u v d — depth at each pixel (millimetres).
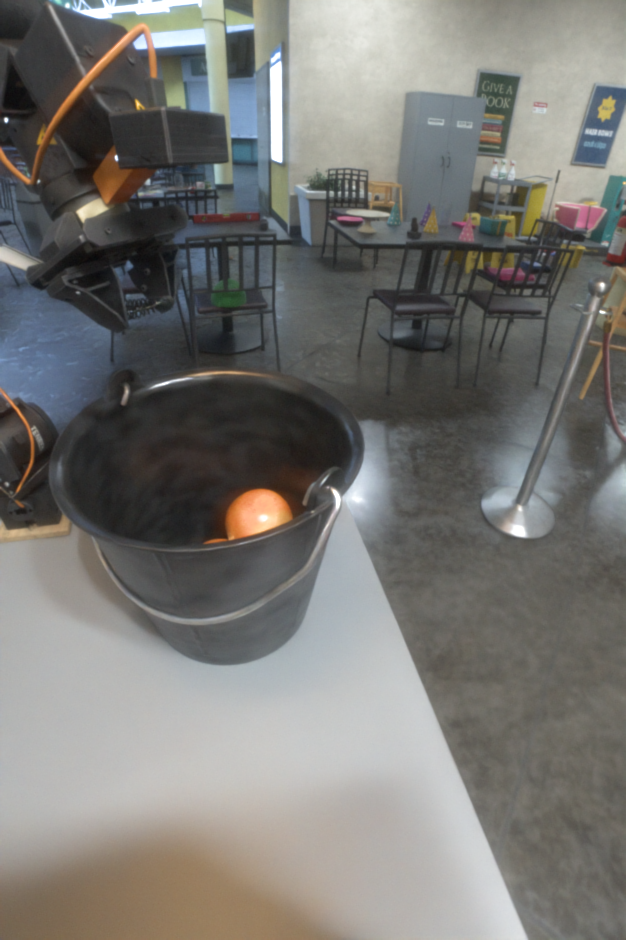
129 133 266
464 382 2844
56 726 473
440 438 2343
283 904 365
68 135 287
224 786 439
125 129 265
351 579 662
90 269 329
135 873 377
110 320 352
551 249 2321
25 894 364
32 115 296
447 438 2345
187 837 401
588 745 1170
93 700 501
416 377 2862
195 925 353
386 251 5576
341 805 429
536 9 5103
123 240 319
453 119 5263
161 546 349
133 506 570
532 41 5279
